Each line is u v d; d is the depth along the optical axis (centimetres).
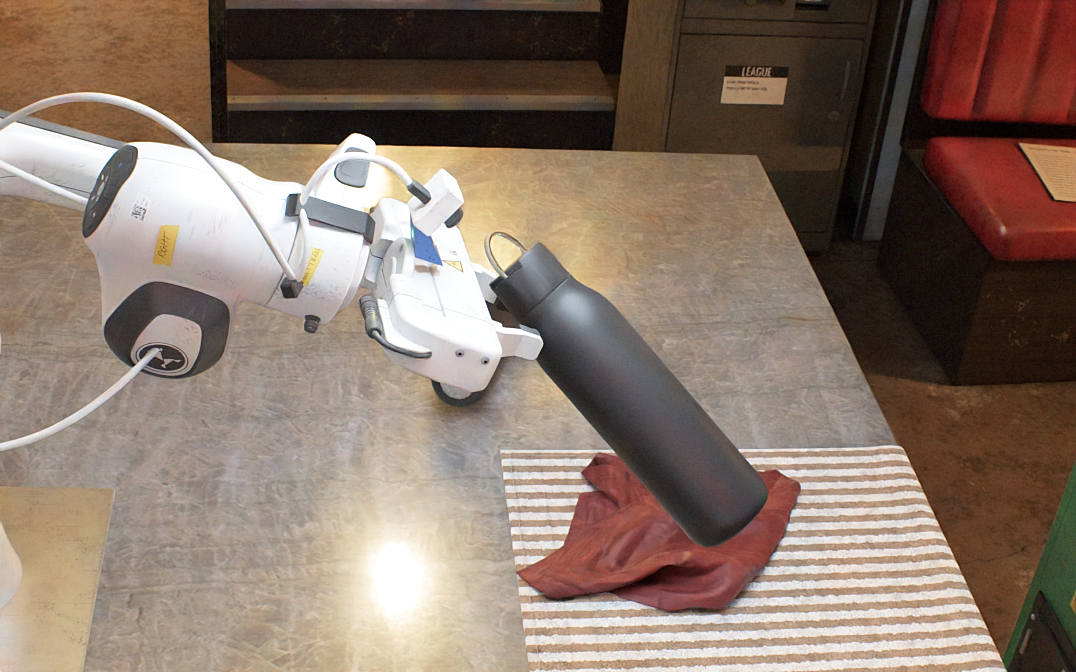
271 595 148.1
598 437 174.8
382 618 146.8
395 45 429.5
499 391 180.9
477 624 147.2
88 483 159.9
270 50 424.0
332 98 403.4
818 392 186.1
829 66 355.0
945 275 344.9
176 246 95.1
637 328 195.2
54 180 104.8
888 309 368.7
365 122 408.8
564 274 106.8
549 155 235.4
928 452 319.6
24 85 439.2
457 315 99.6
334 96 404.6
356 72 419.6
